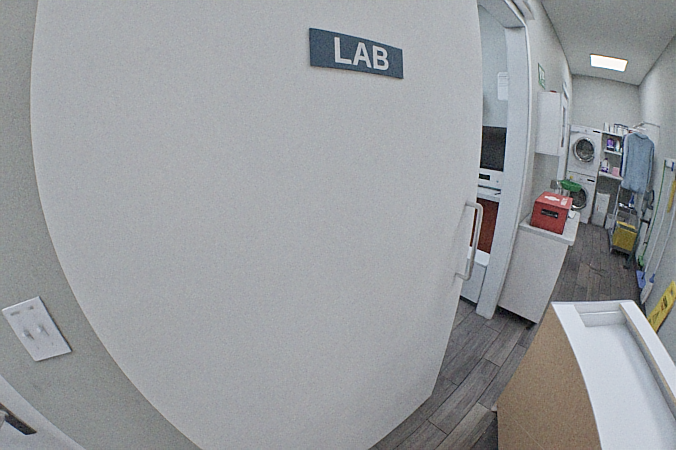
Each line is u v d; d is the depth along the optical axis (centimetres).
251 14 23.8
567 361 52.5
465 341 156.1
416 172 52.5
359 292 51.1
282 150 32.8
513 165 134.2
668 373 22.8
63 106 12.7
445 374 132.8
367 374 64.1
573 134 313.0
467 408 107.7
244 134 28.9
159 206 24.4
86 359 22.0
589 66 237.2
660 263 110.1
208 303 31.2
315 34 29.8
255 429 42.7
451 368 136.4
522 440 58.1
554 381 55.7
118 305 22.4
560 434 38.8
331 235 42.4
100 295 20.6
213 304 31.7
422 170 53.7
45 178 13.2
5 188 10.0
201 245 28.9
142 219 23.3
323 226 40.8
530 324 159.3
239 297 34.2
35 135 10.7
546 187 210.0
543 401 57.3
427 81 47.4
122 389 26.9
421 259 63.4
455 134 59.1
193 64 22.1
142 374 25.3
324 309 46.0
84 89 14.1
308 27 29.1
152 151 22.3
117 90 17.2
